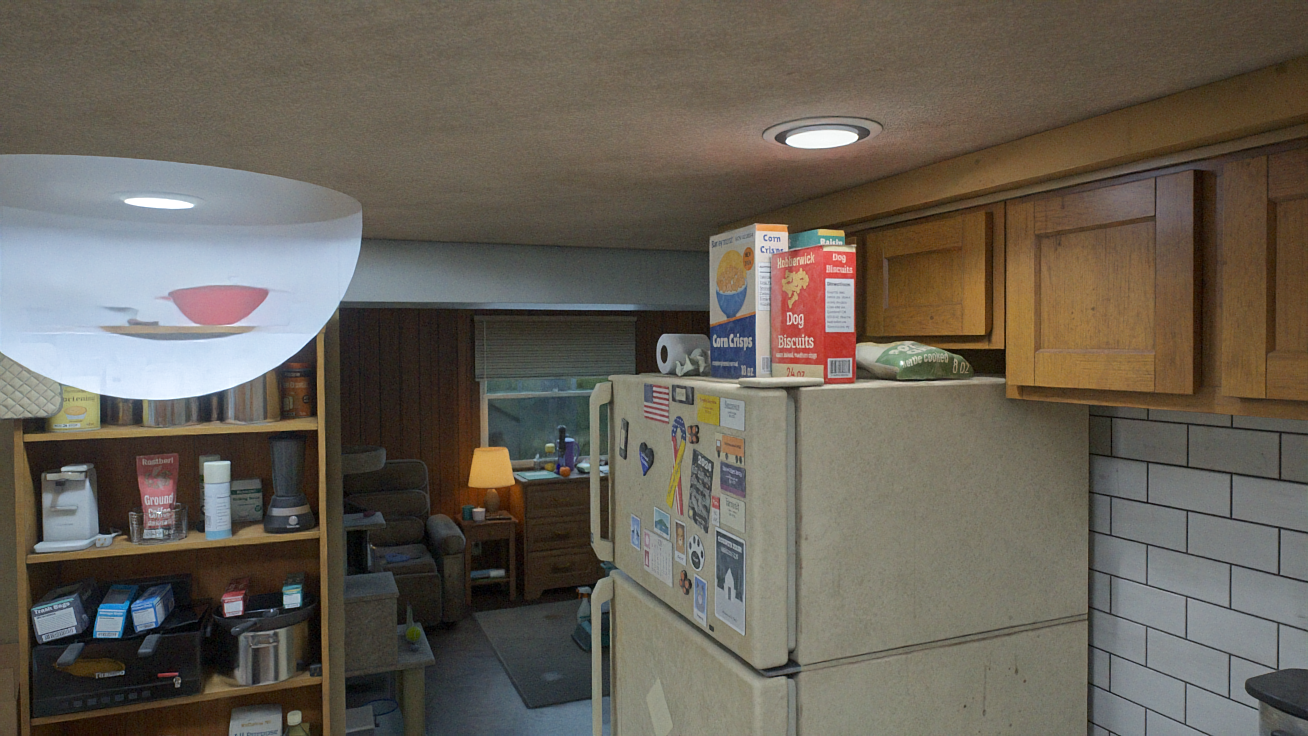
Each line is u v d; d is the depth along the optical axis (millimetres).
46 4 812
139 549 2137
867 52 967
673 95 1131
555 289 2852
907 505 1420
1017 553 1517
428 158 1501
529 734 3771
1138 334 1242
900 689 1420
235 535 2259
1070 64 1013
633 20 867
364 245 2614
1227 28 898
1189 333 1162
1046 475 1541
